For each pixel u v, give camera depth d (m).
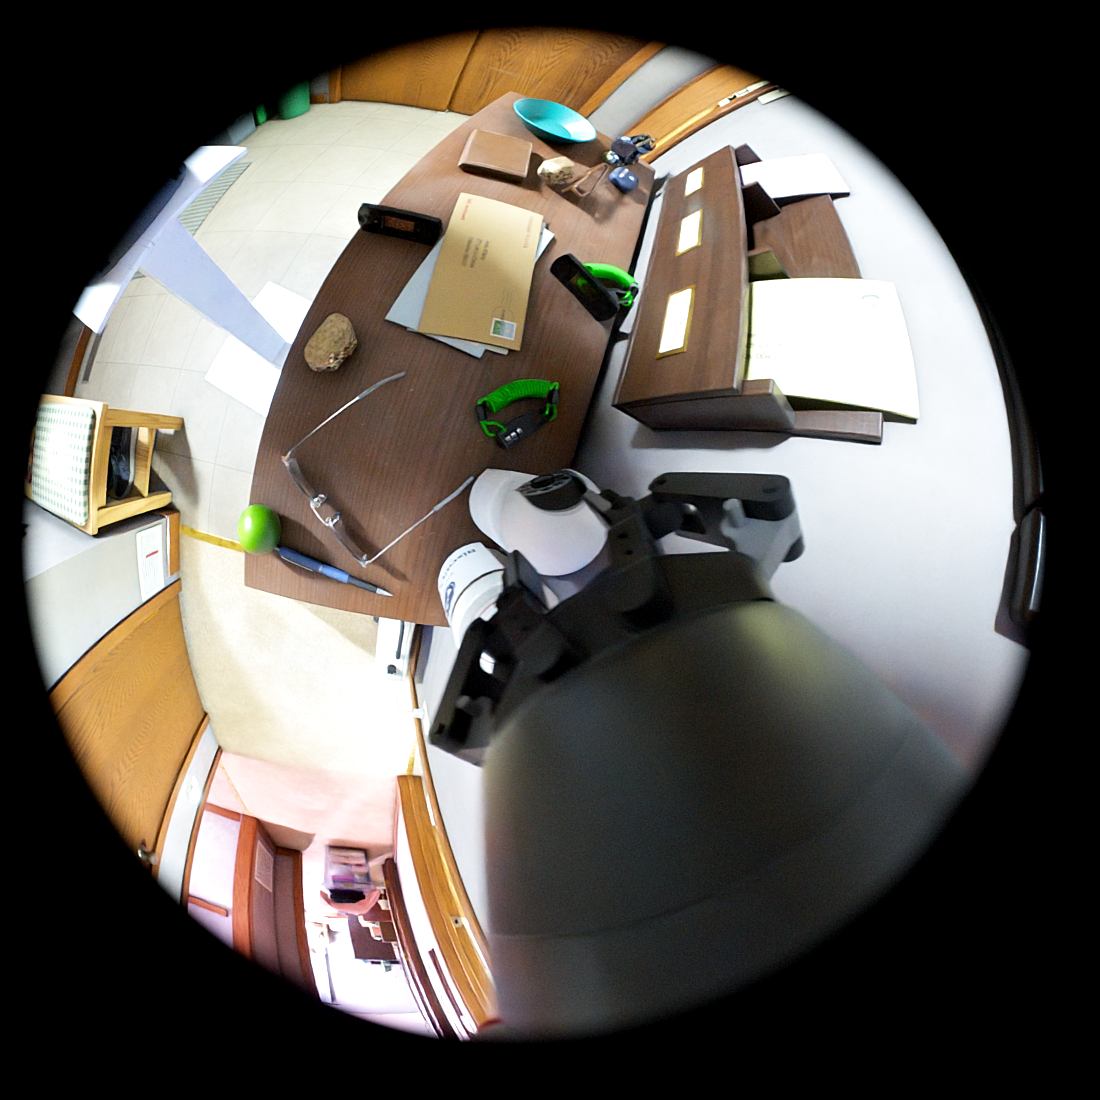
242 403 0.680
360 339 0.226
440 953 0.334
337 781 1.144
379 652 0.793
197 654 0.728
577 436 0.348
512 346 0.282
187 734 0.540
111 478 0.313
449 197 0.200
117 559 0.296
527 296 0.271
